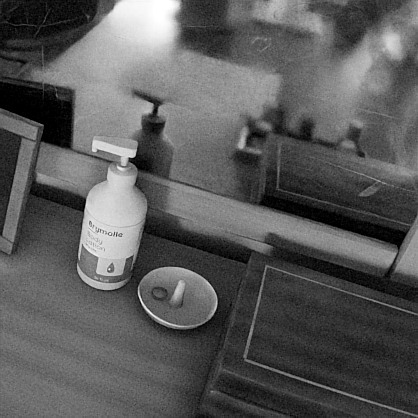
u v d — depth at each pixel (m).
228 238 0.753
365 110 0.524
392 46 0.485
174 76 0.609
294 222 0.610
